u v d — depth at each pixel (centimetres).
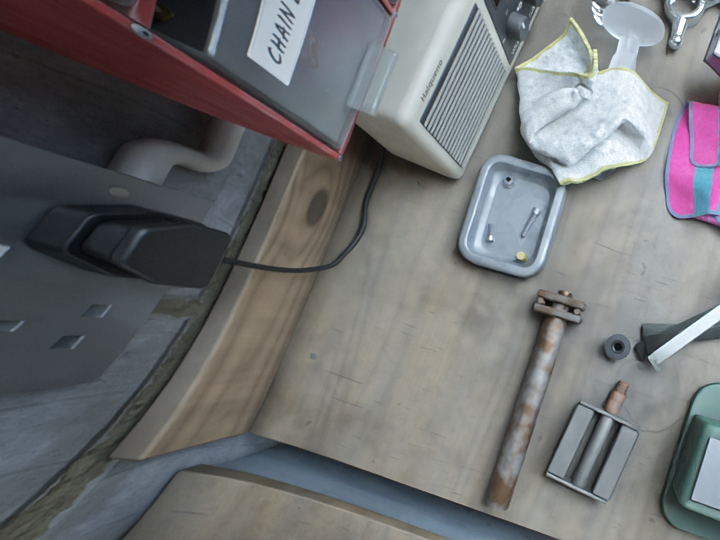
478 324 52.8
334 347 52.6
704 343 52.6
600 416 50.8
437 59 40.5
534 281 53.2
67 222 31.9
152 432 43.6
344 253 51.4
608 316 52.9
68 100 34.8
